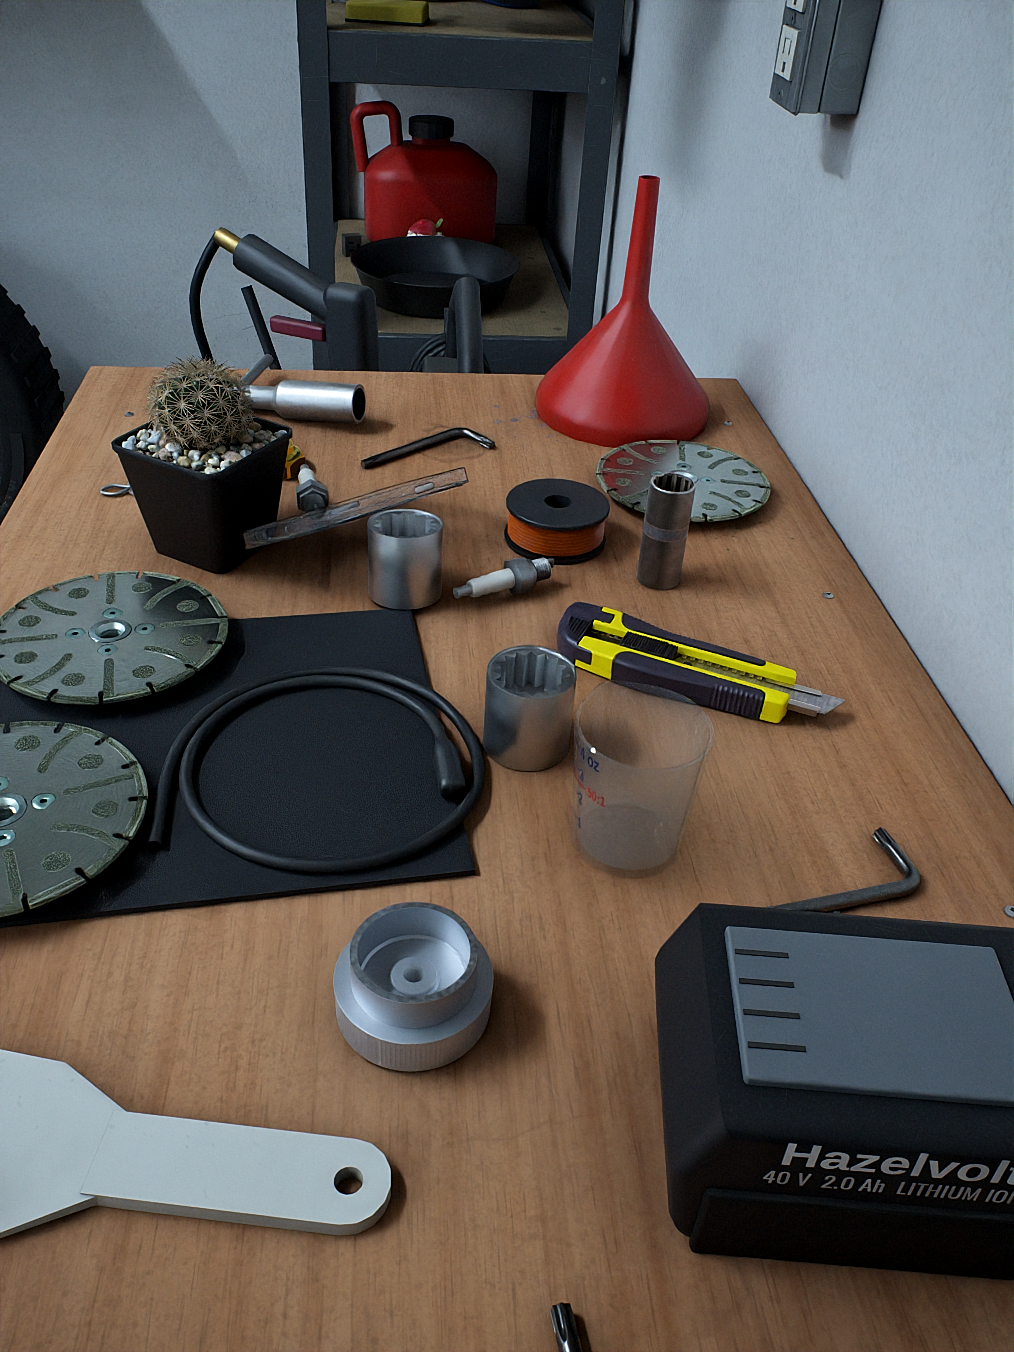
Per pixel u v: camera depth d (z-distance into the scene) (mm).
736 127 1005
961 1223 349
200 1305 349
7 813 506
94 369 942
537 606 681
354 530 744
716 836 528
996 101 574
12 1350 336
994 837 537
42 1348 336
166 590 645
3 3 1873
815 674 638
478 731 582
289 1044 425
